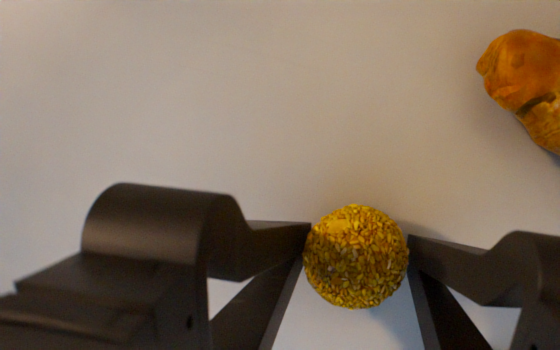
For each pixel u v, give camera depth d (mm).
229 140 108
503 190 131
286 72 105
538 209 136
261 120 108
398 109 115
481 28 110
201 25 94
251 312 86
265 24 98
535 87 94
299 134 112
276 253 83
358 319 138
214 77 100
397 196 125
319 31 102
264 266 75
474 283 74
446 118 119
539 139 108
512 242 61
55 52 86
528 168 130
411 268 118
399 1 103
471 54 113
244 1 94
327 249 97
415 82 113
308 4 98
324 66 106
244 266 63
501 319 150
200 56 97
